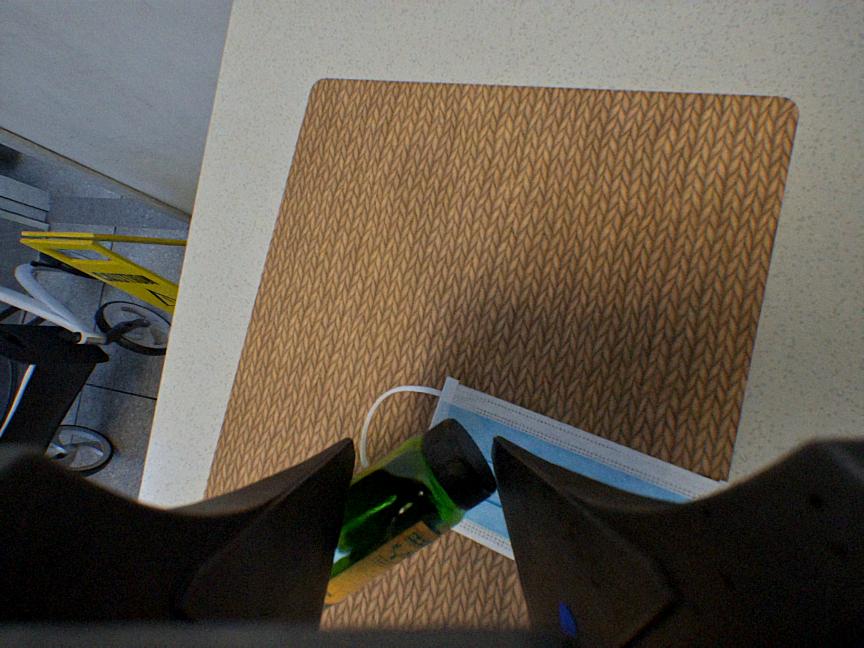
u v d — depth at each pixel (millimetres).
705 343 158
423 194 198
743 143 163
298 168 220
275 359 210
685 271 163
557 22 193
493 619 167
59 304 1087
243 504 64
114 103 600
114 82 544
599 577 60
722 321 158
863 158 154
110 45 468
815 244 154
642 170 172
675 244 165
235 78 244
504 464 117
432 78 207
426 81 208
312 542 90
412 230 198
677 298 163
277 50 237
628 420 162
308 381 203
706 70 172
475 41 203
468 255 189
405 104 207
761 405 153
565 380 171
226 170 237
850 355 148
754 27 169
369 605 182
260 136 233
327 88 221
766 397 153
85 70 525
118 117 642
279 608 72
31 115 678
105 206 1520
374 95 213
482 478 115
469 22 205
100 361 1047
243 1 249
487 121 194
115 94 574
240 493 73
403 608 178
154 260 1422
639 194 171
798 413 150
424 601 176
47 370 946
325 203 213
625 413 163
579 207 177
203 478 217
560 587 76
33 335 995
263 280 218
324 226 212
